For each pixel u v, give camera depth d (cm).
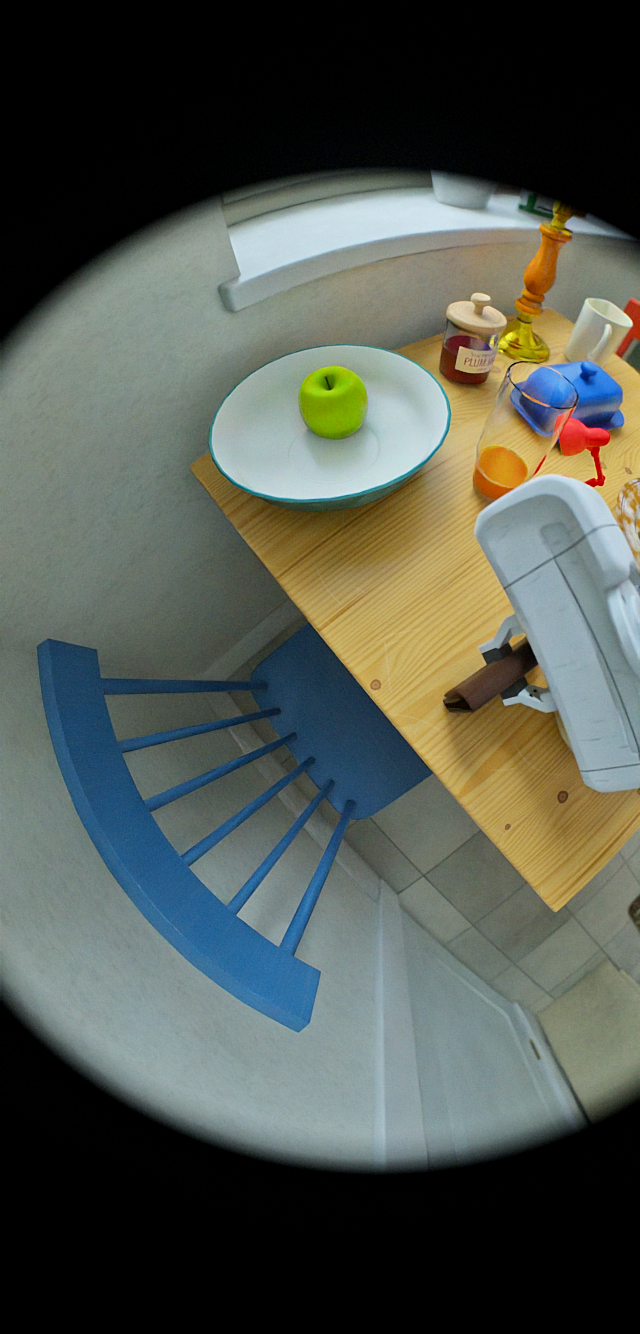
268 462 29.8
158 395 23.9
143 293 13.8
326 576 30.1
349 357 27.2
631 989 70.0
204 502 42.5
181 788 28.5
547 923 93.1
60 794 27.9
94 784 19.3
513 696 22.1
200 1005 23.0
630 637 12.7
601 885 94.4
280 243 18.4
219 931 19.7
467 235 20.3
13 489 18.9
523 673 20.8
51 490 22.7
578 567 14.9
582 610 15.6
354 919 66.3
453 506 30.9
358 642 29.4
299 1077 22.1
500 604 29.8
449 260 25.0
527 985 89.6
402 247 20.0
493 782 28.0
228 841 52.8
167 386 23.7
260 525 30.7
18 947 12.6
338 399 25.1
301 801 92.7
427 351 34.1
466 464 31.6
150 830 22.1
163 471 32.8
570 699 17.7
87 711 21.8
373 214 19.7
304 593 29.9
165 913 17.3
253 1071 19.6
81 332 13.1
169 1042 16.7
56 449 19.9
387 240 18.6
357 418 28.0
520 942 92.3
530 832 27.4
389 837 97.7
